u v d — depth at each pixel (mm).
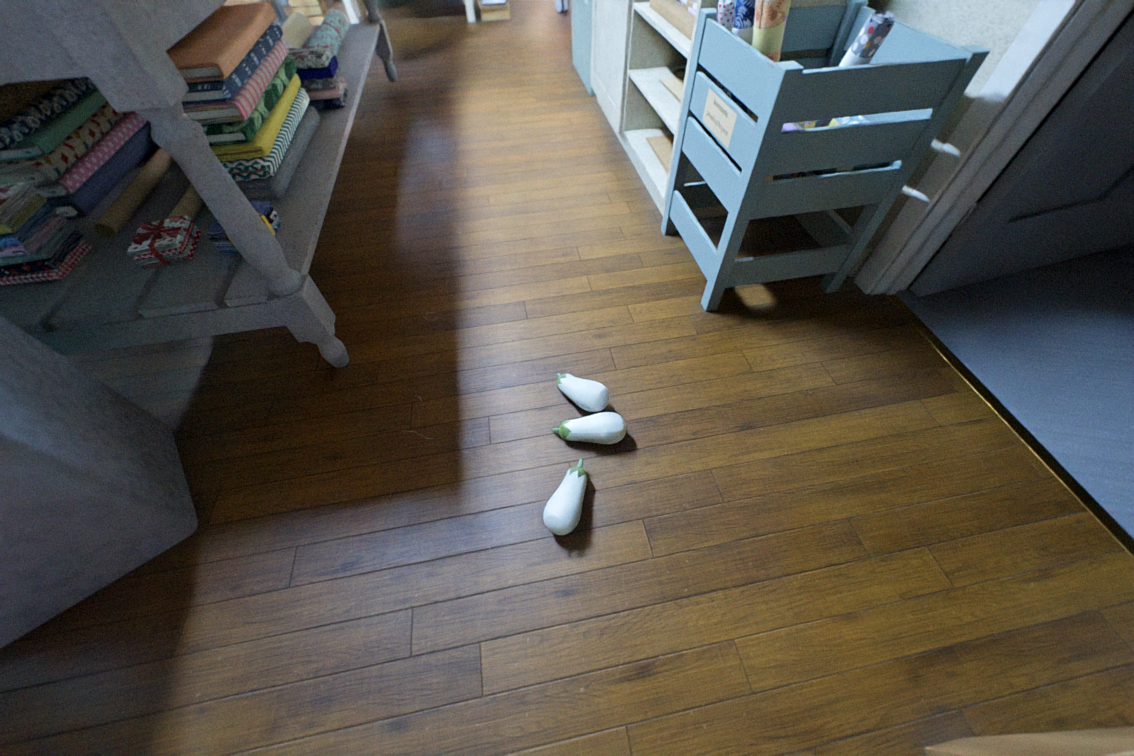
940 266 1212
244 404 1104
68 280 999
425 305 1320
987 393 1083
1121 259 1390
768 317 1263
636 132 1829
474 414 1073
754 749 679
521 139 2002
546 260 1445
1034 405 1061
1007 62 870
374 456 1006
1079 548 854
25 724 713
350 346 1221
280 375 1160
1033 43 825
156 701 729
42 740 700
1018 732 686
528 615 799
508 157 1896
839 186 1020
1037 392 1084
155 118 660
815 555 855
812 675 736
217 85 979
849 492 933
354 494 950
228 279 1010
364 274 1417
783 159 936
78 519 715
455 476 972
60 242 997
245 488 963
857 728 692
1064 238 1274
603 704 716
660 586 825
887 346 1186
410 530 899
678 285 1356
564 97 2298
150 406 1105
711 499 929
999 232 1147
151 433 948
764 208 1030
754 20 869
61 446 680
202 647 776
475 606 809
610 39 1772
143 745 694
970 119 953
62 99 1125
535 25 3124
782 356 1171
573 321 1267
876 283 1283
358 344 1225
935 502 916
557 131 2047
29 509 658
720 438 1020
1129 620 777
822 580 827
